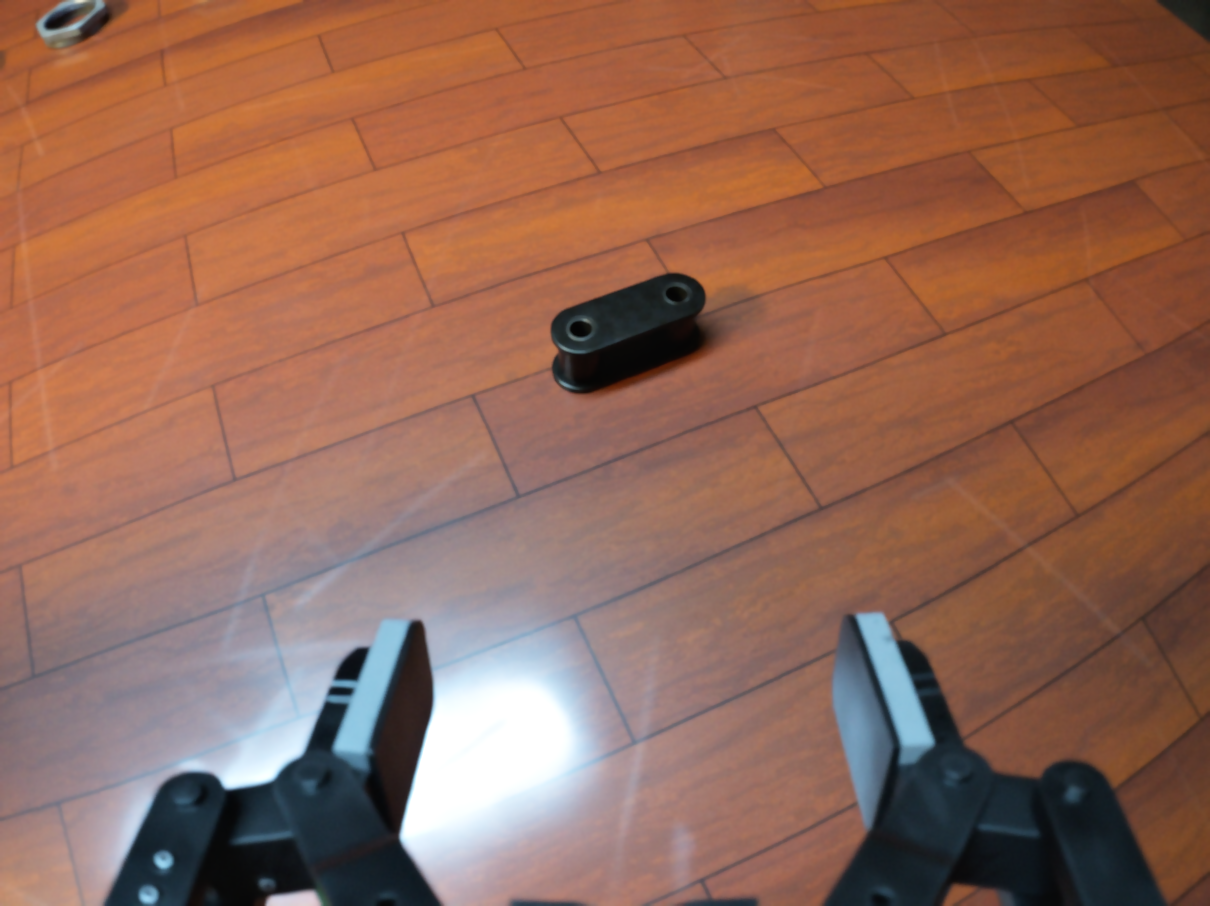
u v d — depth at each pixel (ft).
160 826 0.348
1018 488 1.072
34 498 1.043
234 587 0.989
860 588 1.000
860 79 1.533
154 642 0.948
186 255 1.273
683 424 1.116
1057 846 0.323
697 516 1.048
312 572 1.002
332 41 1.584
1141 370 1.182
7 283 1.253
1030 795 0.368
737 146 1.408
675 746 0.904
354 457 1.085
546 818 0.862
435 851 0.840
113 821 0.832
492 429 1.109
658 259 1.266
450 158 1.382
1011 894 0.365
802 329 1.202
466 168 1.369
